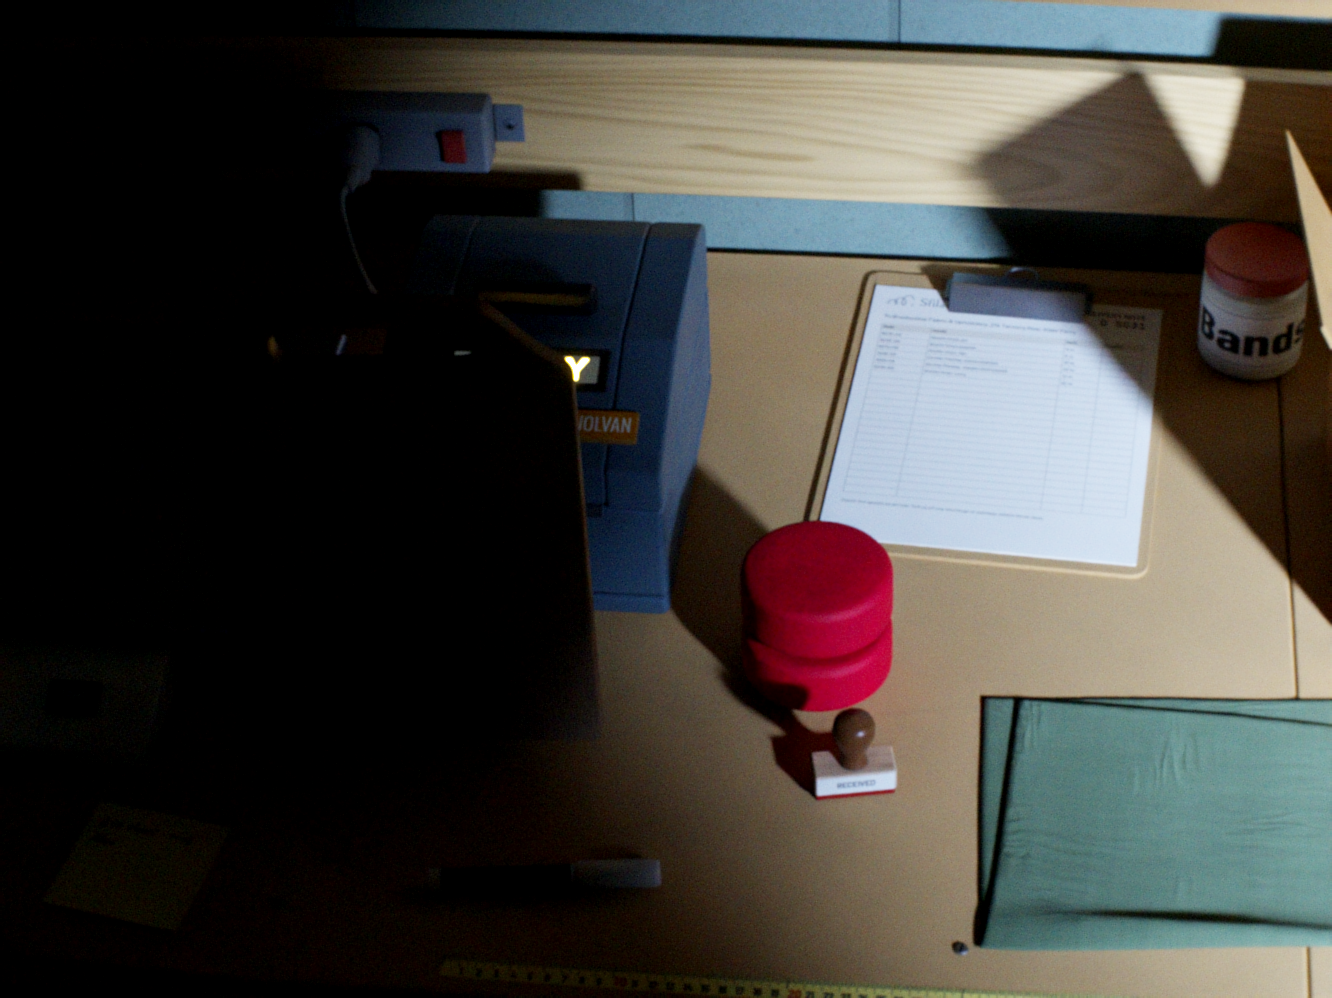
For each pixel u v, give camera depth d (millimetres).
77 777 1786
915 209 2182
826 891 1692
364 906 1695
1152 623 1862
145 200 2262
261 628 1754
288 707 1795
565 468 1660
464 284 1909
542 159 2134
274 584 1731
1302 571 1895
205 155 2081
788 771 1771
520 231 1956
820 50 2064
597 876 1690
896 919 1673
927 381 2063
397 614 1739
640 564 1849
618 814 1748
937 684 1826
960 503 1956
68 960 1668
